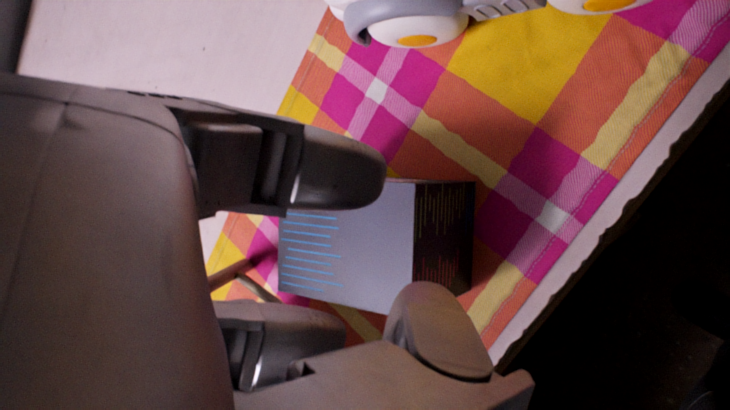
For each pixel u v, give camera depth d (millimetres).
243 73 410
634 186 255
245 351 146
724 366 616
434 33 273
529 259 286
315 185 137
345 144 142
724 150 951
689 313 976
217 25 424
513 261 291
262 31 395
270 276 402
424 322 98
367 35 301
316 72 365
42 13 598
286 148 134
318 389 69
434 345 90
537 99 279
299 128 132
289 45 380
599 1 224
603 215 264
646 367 1045
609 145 259
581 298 1111
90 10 537
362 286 259
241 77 411
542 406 1172
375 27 275
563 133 272
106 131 61
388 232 248
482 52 295
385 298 251
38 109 60
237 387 148
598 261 1088
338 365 76
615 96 257
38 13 604
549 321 1153
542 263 282
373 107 339
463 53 302
